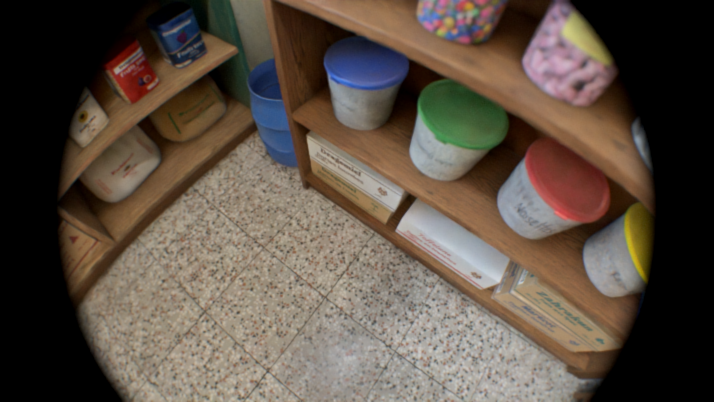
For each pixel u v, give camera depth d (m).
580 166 0.507
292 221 1.027
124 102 0.709
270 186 1.088
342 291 0.924
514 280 0.763
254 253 0.962
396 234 0.922
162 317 0.837
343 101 0.627
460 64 0.350
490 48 0.377
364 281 0.944
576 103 0.328
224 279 0.913
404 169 0.655
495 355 0.856
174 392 0.739
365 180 0.791
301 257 0.967
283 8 0.481
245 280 0.917
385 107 0.645
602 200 0.473
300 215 1.040
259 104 0.852
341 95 0.613
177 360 0.784
